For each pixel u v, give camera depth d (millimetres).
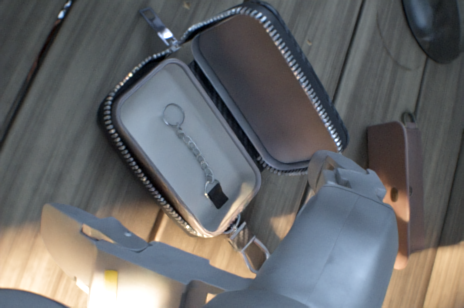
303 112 296
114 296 163
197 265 168
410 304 484
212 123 318
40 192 267
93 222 177
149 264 160
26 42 257
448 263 492
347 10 415
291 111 301
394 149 389
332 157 250
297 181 383
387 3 451
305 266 145
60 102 272
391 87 455
